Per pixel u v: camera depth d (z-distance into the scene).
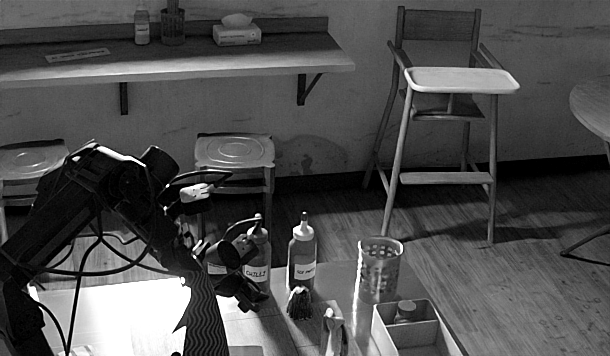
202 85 3.441
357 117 3.693
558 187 3.973
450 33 3.436
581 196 3.904
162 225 1.287
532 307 3.098
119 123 3.430
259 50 3.190
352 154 3.777
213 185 1.301
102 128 3.421
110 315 1.749
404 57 3.339
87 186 1.168
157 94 3.411
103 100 3.364
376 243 1.860
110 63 2.995
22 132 3.340
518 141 3.970
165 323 1.736
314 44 3.285
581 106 2.943
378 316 1.682
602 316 3.062
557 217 3.714
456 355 1.606
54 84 2.865
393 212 3.680
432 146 3.862
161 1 3.228
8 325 1.103
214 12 3.304
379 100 3.679
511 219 3.678
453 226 3.599
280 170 3.726
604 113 2.899
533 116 3.923
